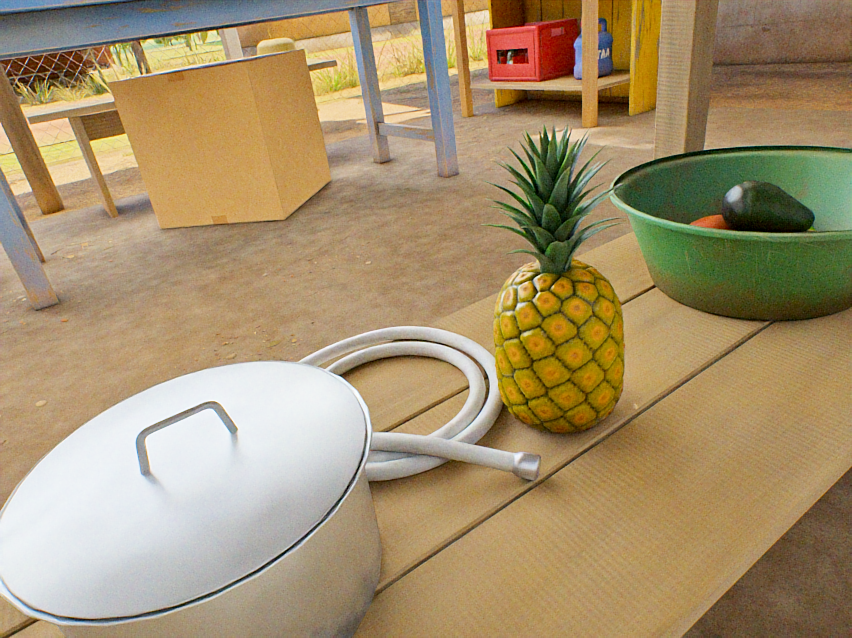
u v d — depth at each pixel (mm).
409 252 1597
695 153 853
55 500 358
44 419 1091
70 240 2192
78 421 1069
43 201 2631
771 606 588
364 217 1935
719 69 3734
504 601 397
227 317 1384
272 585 315
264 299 1449
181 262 1787
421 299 1327
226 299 1482
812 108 2454
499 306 510
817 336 620
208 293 1534
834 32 3324
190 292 1558
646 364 617
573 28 3019
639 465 491
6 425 1091
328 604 354
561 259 481
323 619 353
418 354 690
